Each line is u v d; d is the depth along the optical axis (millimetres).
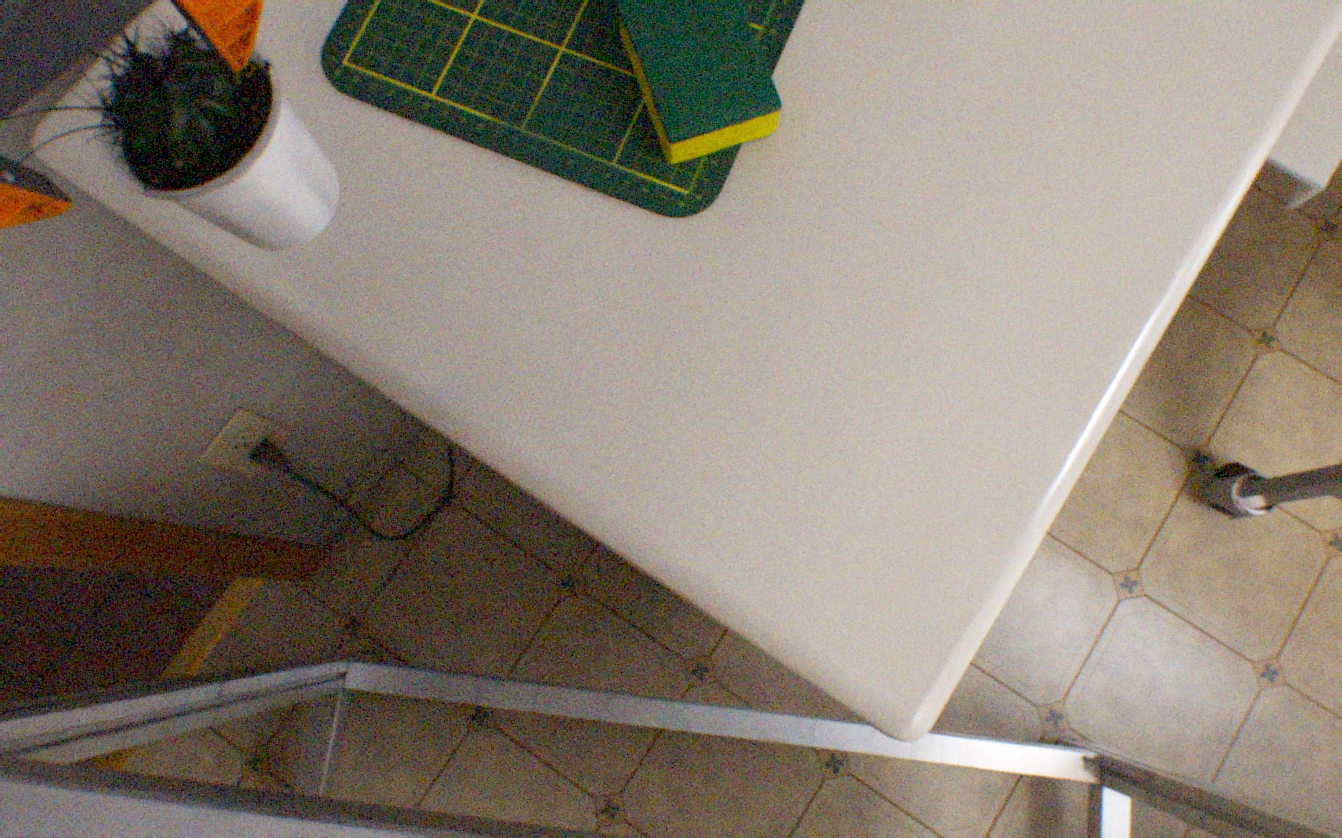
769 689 1192
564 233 407
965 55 425
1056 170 412
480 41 425
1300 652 1199
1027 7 430
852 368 393
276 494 1021
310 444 1022
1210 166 412
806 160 414
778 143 416
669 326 397
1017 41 426
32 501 677
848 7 431
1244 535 1231
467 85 420
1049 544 1230
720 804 1162
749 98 391
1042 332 396
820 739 1047
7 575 1228
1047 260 403
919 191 411
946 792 1164
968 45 426
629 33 399
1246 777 1166
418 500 1247
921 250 404
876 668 366
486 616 1213
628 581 1222
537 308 400
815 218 408
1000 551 376
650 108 412
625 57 423
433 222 408
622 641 1206
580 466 384
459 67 422
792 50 426
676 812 1160
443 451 1261
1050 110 419
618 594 1219
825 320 398
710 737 1179
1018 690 1190
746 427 388
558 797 1165
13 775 408
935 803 1161
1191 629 1205
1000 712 1184
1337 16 430
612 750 1177
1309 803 1159
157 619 1215
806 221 408
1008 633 1205
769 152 415
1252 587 1217
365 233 407
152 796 402
